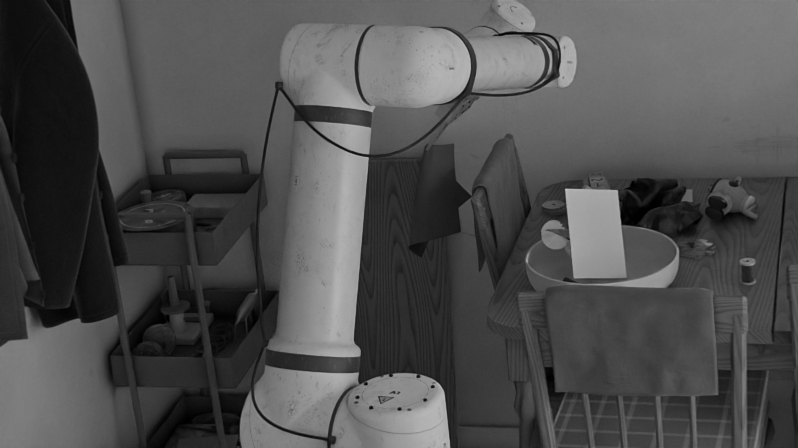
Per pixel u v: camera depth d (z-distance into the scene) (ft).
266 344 9.370
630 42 12.682
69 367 12.614
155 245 12.675
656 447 10.551
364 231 13.619
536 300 9.910
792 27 12.363
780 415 12.566
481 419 14.196
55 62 11.290
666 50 12.642
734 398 9.925
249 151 13.746
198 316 14.127
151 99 13.771
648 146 12.957
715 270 11.224
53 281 11.566
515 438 14.149
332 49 9.232
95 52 13.070
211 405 14.573
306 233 9.256
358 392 9.141
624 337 9.827
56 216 11.501
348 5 13.080
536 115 13.069
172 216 12.480
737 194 11.987
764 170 12.820
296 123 9.360
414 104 9.182
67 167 11.464
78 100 11.404
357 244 9.364
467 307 13.830
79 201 11.554
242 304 13.709
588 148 13.074
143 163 13.953
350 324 9.360
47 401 12.265
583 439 10.733
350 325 9.360
